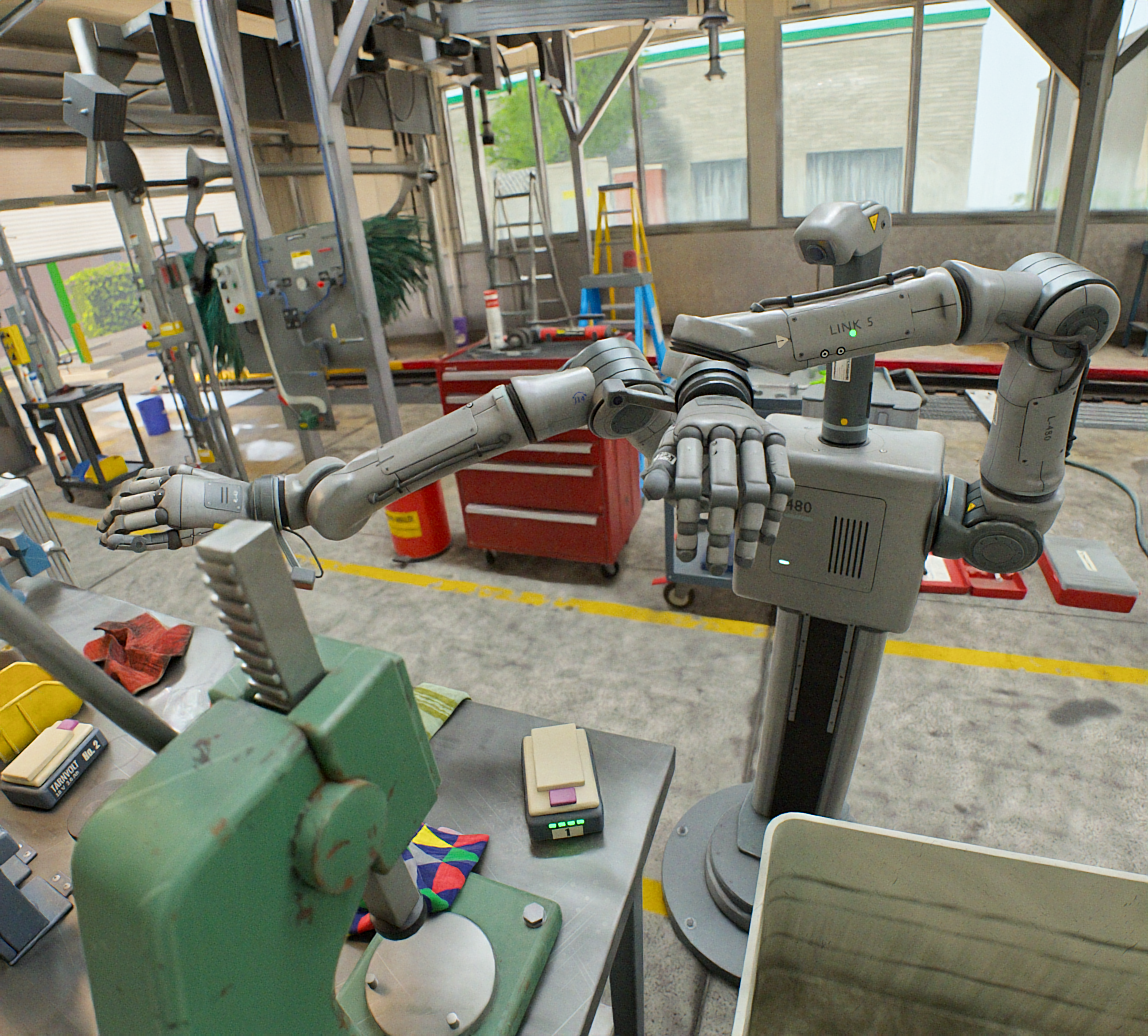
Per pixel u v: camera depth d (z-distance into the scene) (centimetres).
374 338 322.0
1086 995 53.1
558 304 759.2
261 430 548.0
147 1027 18.9
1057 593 202.7
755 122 574.6
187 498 57.4
